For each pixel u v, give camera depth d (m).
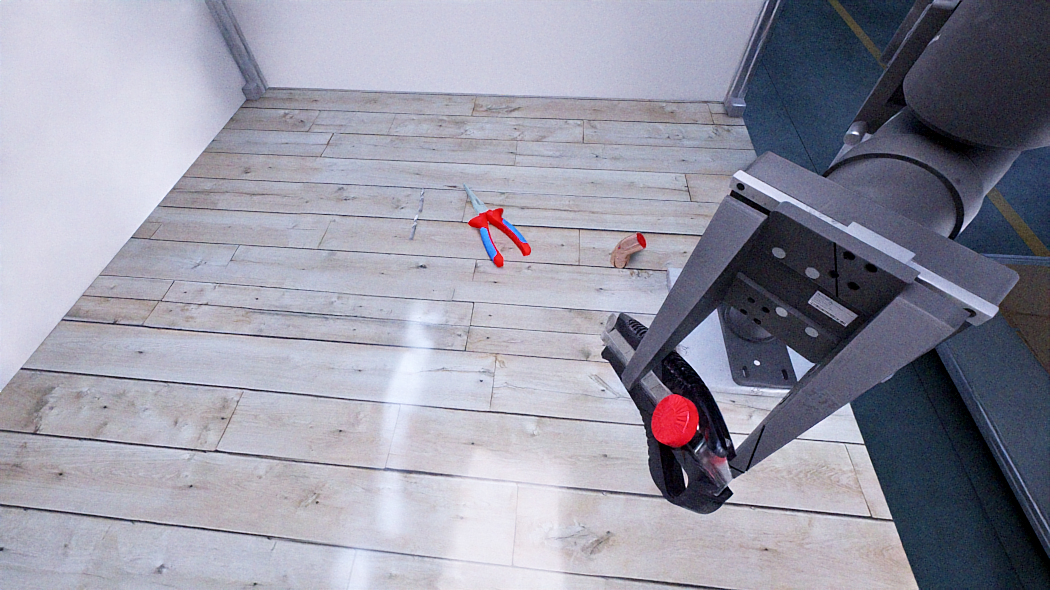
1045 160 2.239
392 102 0.993
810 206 0.179
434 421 0.550
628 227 0.743
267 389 0.581
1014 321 1.471
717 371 0.565
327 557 0.465
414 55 0.950
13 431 0.554
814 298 0.191
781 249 0.185
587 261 0.700
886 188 0.183
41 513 0.496
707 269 0.192
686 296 0.198
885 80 0.237
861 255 0.159
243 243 0.741
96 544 0.477
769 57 2.929
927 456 1.393
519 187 0.810
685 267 0.198
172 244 0.743
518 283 0.677
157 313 0.658
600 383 0.576
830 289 0.178
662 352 0.217
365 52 0.956
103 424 0.557
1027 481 1.196
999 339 1.455
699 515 0.481
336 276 0.693
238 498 0.501
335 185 0.825
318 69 0.998
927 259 0.160
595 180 0.817
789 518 0.477
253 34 0.948
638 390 0.236
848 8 3.350
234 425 0.553
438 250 0.722
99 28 0.681
